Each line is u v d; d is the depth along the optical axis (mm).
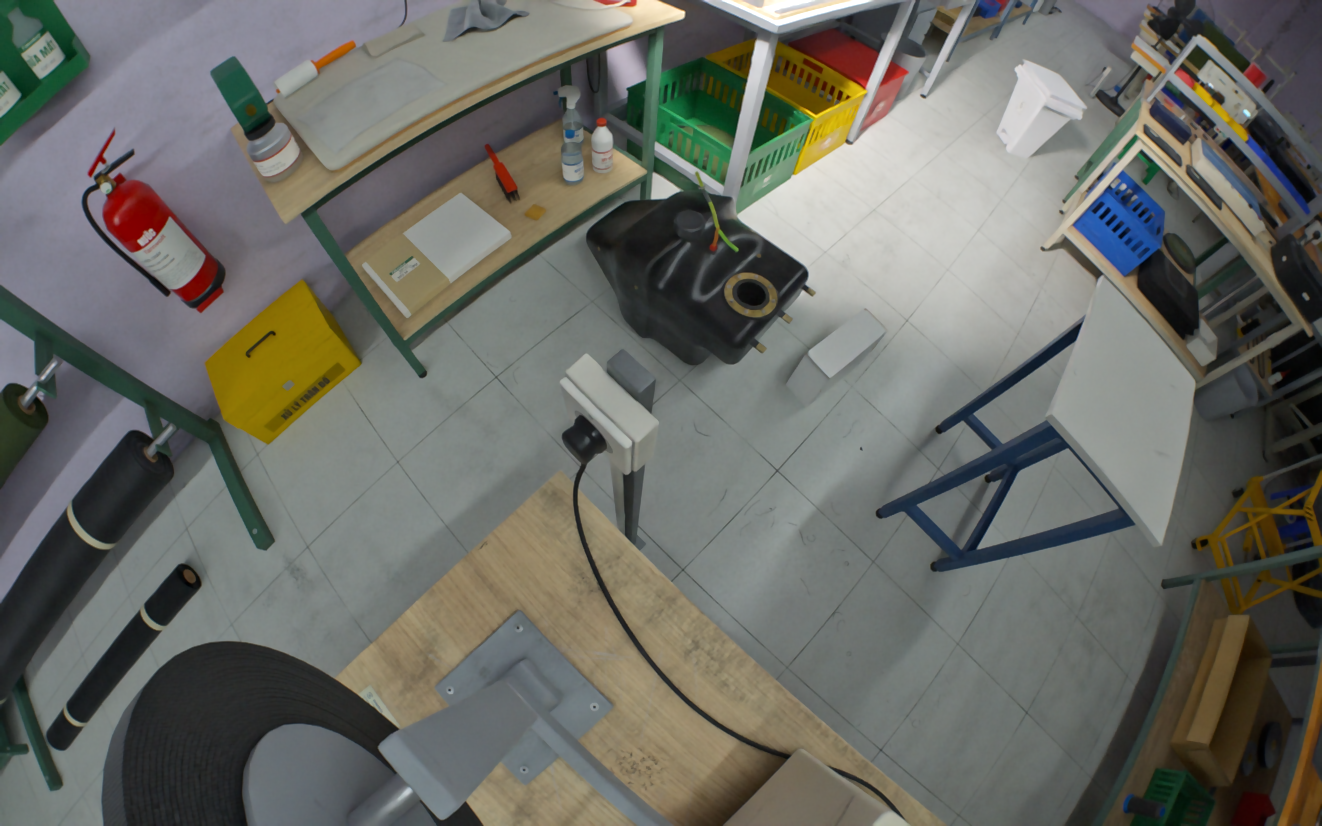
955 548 1230
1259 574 1302
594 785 387
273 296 1295
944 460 1505
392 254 1347
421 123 814
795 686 1228
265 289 1252
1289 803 394
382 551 1273
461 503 1346
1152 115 1325
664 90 1895
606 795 384
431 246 1365
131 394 926
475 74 847
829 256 1774
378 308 1125
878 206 1915
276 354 1215
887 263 1793
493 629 515
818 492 1436
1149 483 647
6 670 595
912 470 1484
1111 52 3842
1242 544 1470
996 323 1744
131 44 497
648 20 1013
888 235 1853
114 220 634
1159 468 660
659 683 508
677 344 1460
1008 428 1571
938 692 1230
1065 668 1258
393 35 910
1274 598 1367
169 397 1146
